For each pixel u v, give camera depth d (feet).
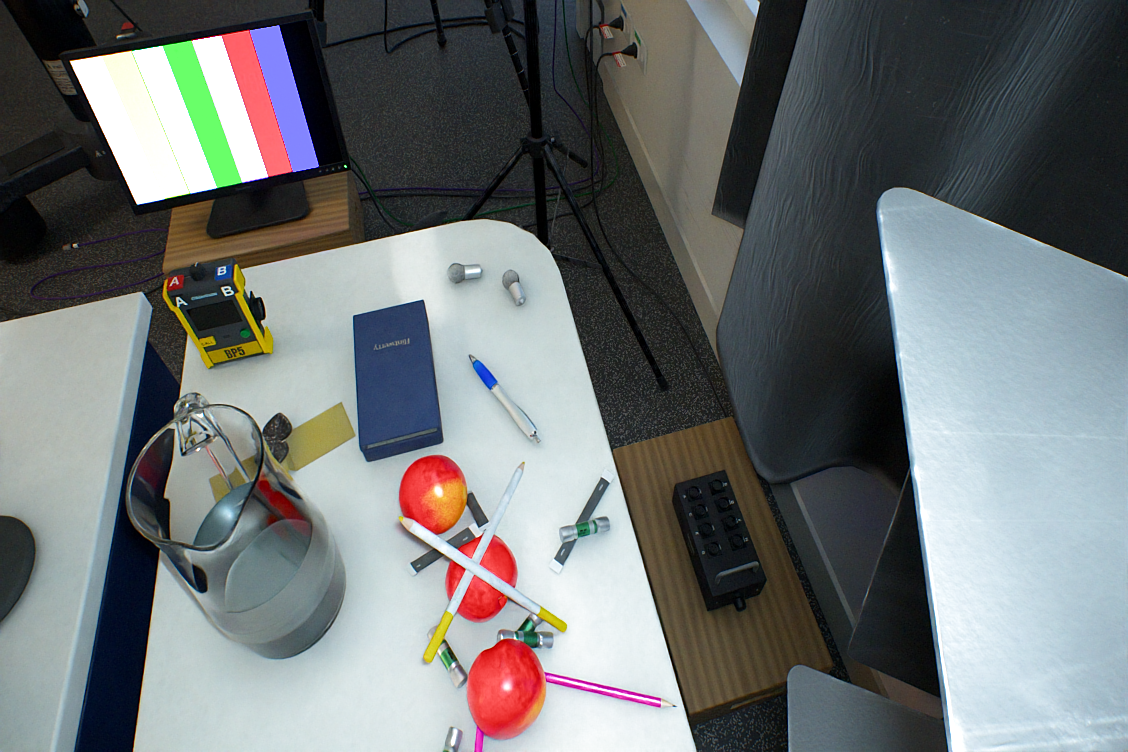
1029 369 0.319
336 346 2.674
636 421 5.397
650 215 6.704
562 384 2.551
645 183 6.866
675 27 5.407
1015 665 0.244
